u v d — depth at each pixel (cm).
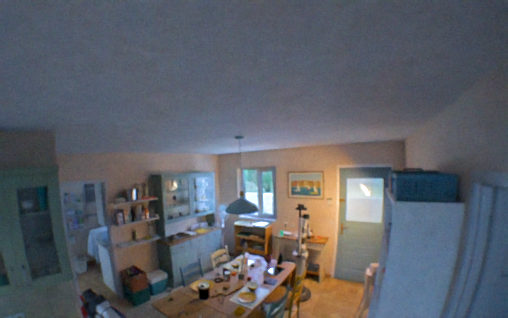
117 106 103.7
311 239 352.4
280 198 416.4
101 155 306.5
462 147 70.2
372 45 46.8
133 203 350.9
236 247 465.6
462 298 57.9
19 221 96.3
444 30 29.0
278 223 423.2
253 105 119.0
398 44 42.5
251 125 177.7
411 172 119.8
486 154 47.1
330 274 351.7
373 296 163.0
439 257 76.1
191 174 407.6
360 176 310.3
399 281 91.7
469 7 17.9
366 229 307.3
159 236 379.2
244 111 132.1
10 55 39.1
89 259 462.8
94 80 69.0
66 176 266.3
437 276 76.0
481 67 35.4
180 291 228.0
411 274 87.0
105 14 36.1
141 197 353.6
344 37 46.0
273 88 91.3
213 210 458.9
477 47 28.0
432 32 31.9
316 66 66.4
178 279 368.7
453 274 70.9
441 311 71.4
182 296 217.5
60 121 113.4
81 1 30.1
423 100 82.4
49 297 128.8
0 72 44.8
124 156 336.7
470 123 58.4
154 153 381.6
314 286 332.5
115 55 54.8
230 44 54.9
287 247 412.4
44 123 110.7
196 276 406.0
